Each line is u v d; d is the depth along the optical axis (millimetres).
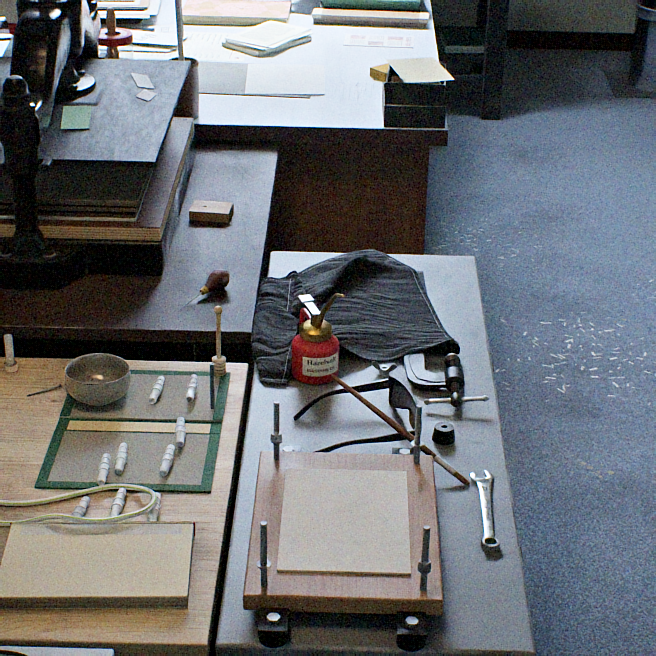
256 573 1665
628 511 3184
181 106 2902
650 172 4946
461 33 5490
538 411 3549
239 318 2264
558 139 5209
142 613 1664
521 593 1709
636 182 4864
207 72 3191
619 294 4122
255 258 2457
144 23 3520
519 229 4506
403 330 2265
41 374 2139
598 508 3192
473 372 2169
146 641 1621
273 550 1704
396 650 1619
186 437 1990
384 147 3030
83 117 2406
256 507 1779
